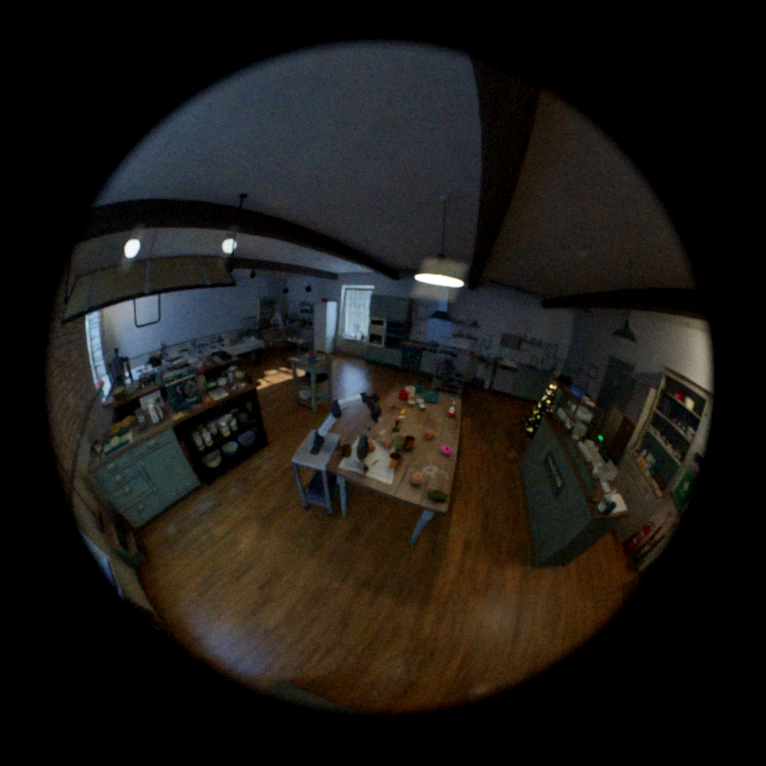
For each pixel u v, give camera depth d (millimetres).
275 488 1771
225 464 1764
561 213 651
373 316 5761
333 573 1038
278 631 403
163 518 778
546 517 1143
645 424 787
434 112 270
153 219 402
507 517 1525
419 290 5523
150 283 539
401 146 591
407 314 5397
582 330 3222
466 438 2997
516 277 2952
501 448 2726
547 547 860
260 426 2226
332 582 956
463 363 3545
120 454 481
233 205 1039
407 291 5681
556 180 379
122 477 447
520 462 2305
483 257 1952
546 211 744
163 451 972
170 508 939
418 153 639
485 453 2628
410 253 3169
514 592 680
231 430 1880
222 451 1934
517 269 2472
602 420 2094
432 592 891
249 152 442
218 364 2503
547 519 1110
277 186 957
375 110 300
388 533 1479
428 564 1158
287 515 1498
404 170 851
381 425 1852
